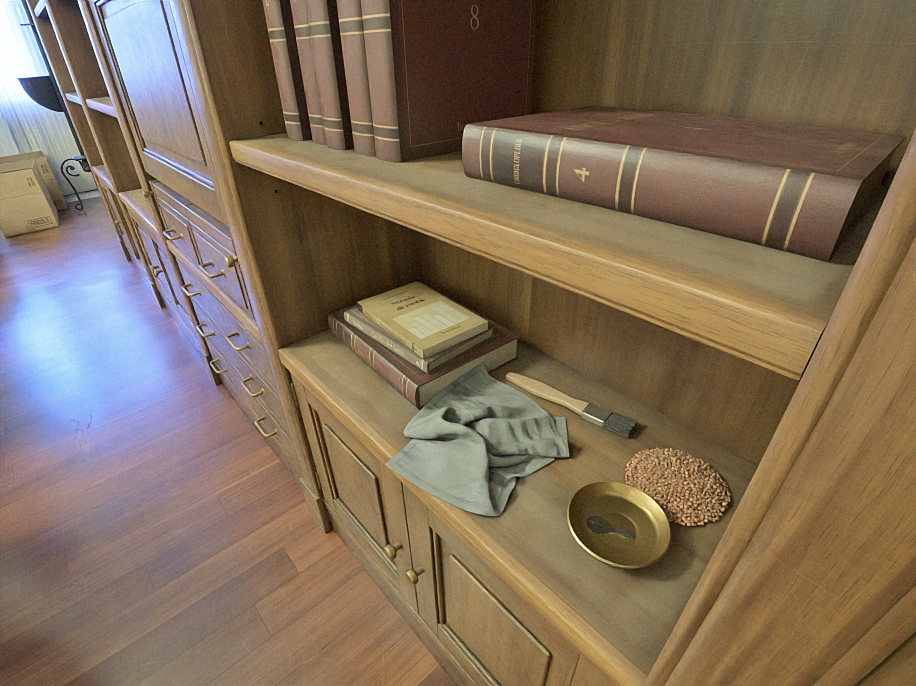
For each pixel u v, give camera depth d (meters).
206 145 0.694
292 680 0.855
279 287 0.786
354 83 0.482
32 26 3.039
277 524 1.149
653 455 0.591
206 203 0.864
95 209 3.629
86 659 0.880
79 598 0.986
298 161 0.505
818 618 0.225
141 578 1.028
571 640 0.433
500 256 0.319
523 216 0.323
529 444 0.595
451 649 0.774
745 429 0.578
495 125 0.389
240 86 0.625
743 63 0.434
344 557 1.072
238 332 1.066
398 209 0.390
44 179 3.490
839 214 0.232
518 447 0.592
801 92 0.409
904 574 0.188
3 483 1.262
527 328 0.814
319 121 0.572
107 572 1.039
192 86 0.635
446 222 0.349
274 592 1.001
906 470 0.173
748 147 0.297
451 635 0.756
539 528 0.514
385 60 0.433
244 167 0.672
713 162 0.269
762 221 0.260
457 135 0.518
